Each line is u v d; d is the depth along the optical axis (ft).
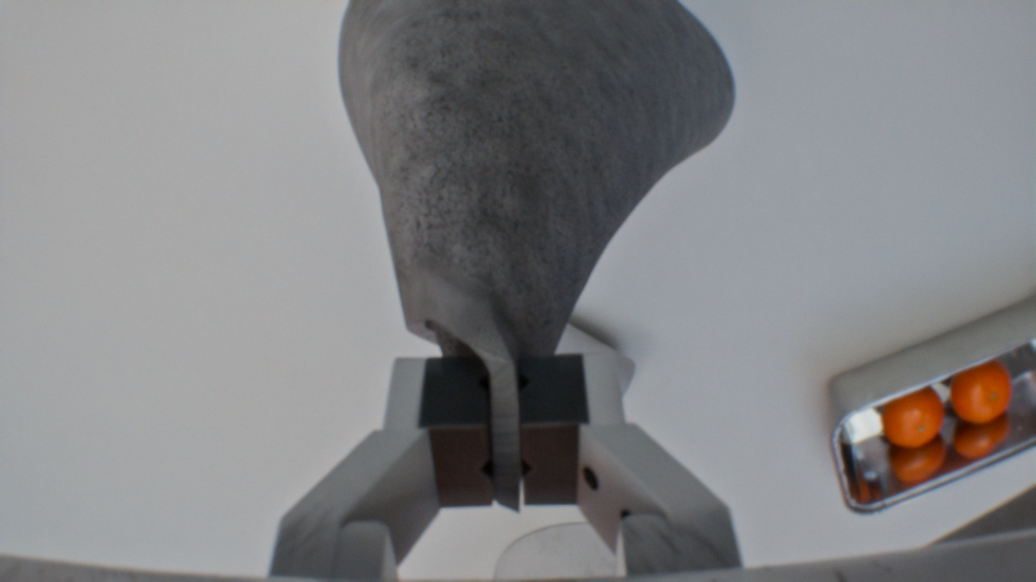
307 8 1.500
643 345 1.862
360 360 1.904
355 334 1.868
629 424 0.356
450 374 0.387
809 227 1.702
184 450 2.070
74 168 1.671
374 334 1.867
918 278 1.754
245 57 1.549
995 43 1.470
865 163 1.623
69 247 1.772
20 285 1.829
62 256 1.785
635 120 0.795
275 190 1.694
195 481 2.125
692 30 1.199
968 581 0.242
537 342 0.458
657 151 0.873
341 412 1.983
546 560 2.083
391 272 1.785
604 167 0.665
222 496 2.148
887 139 1.593
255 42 1.534
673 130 0.955
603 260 1.757
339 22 1.514
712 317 1.820
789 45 1.508
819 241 1.717
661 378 1.906
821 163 1.628
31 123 1.616
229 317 1.856
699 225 1.709
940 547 0.260
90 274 1.808
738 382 1.907
